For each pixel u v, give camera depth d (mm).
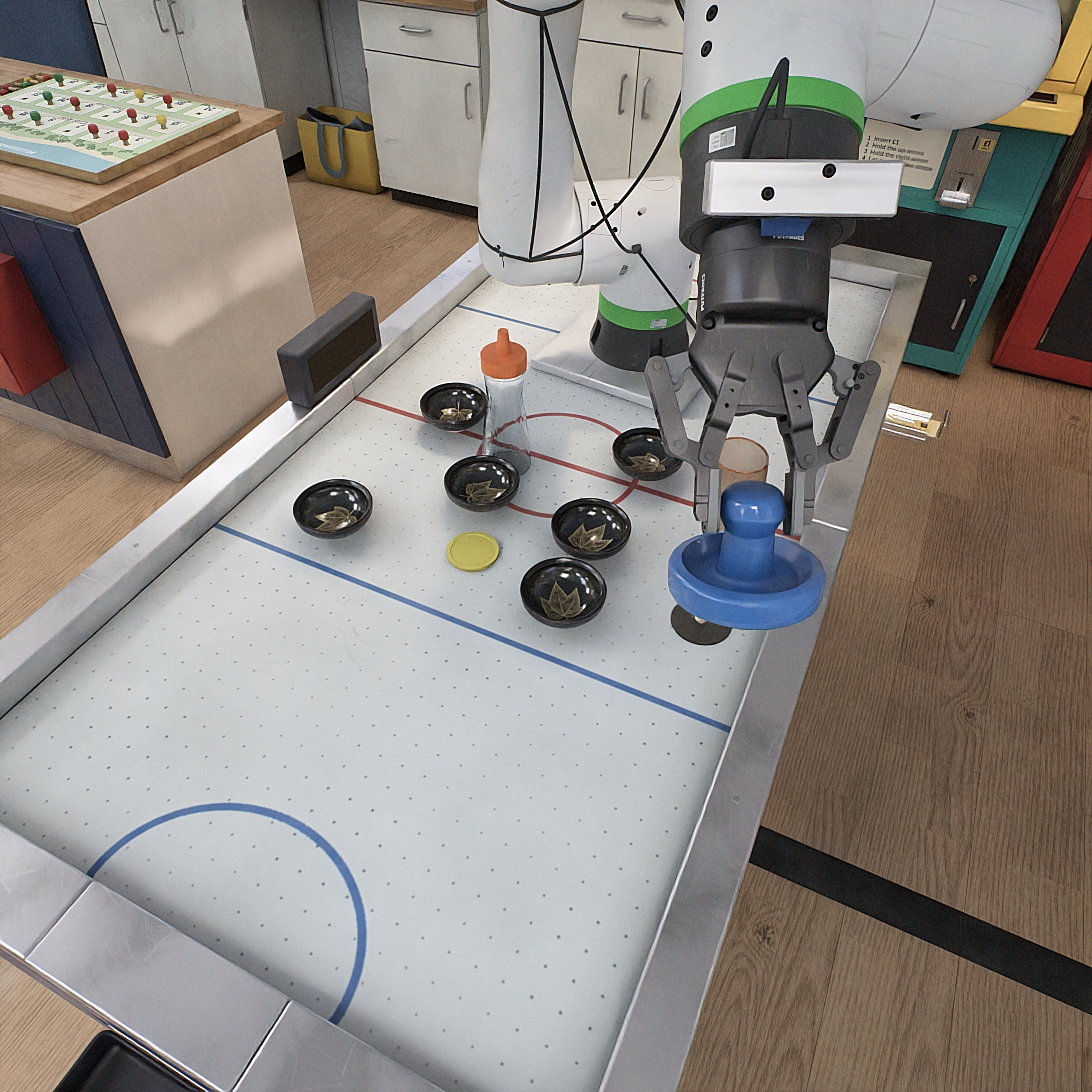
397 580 945
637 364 1215
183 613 908
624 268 1109
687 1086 1243
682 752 790
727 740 762
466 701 830
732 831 698
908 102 494
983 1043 1287
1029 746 1661
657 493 1055
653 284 1133
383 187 3582
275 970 650
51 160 1825
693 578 489
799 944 1389
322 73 3672
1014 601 1936
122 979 613
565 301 1402
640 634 892
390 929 673
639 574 955
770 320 467
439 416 1146
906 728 1689
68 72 2363
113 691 835
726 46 437
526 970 652
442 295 1344
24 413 2351
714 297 461
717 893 661
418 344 1303
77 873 669
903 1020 1309
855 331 1340
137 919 643
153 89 2261
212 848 720
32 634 842
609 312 1194
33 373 1986
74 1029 1291
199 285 2073
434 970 651
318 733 802
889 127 2206
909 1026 1303
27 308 1920
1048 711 1721
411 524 1011
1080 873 1478
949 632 1869
